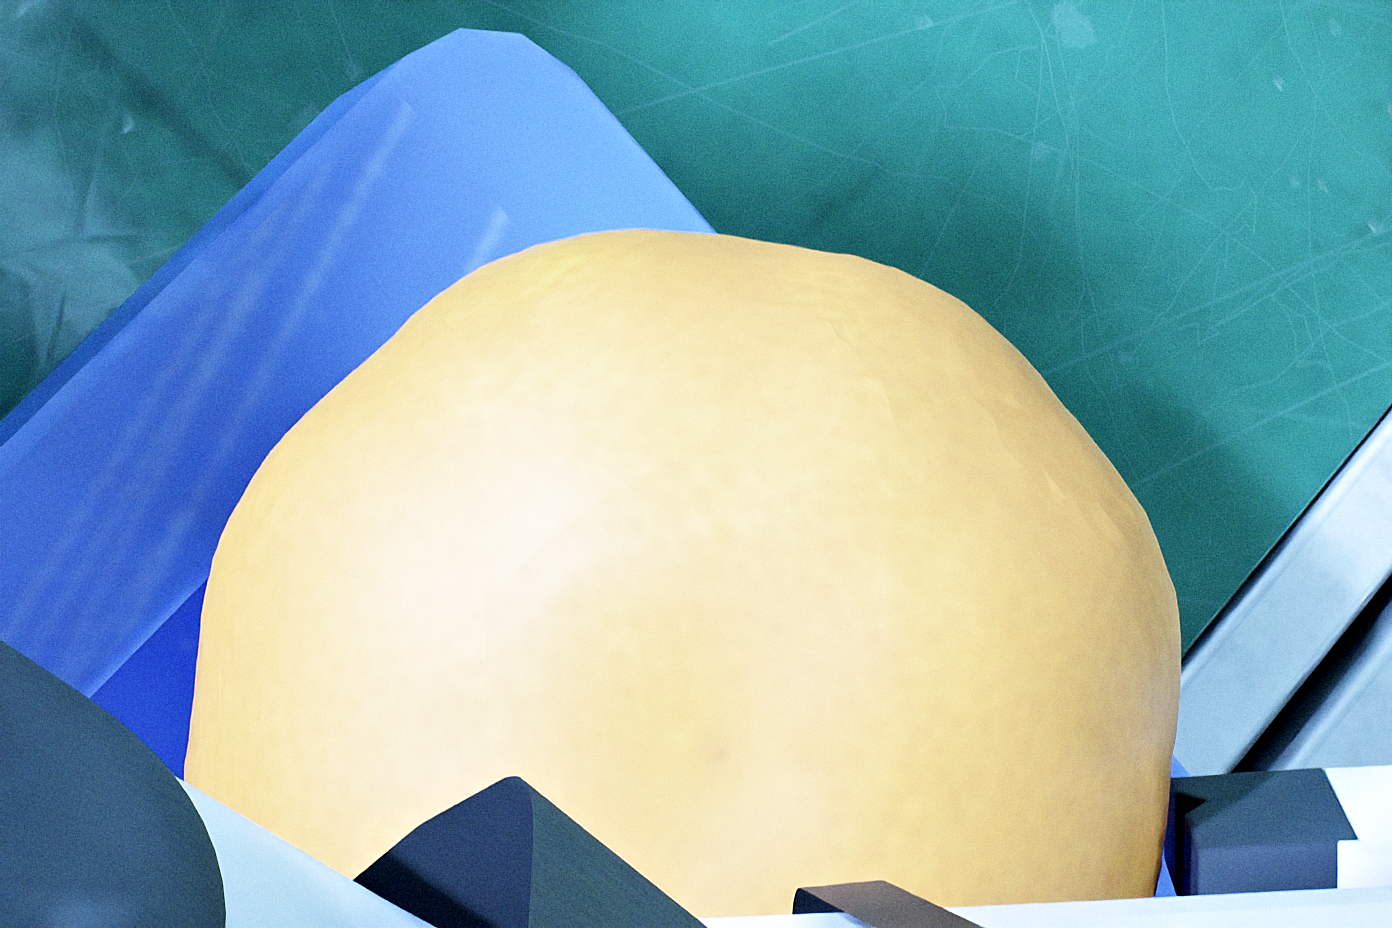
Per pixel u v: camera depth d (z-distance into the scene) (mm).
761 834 211
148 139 344
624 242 225
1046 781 214
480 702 211
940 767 211
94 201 341
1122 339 384
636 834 211
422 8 357
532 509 211
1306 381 392
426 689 211
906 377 217
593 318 217
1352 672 392
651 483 211
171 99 345
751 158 369
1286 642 387
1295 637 387
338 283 269
